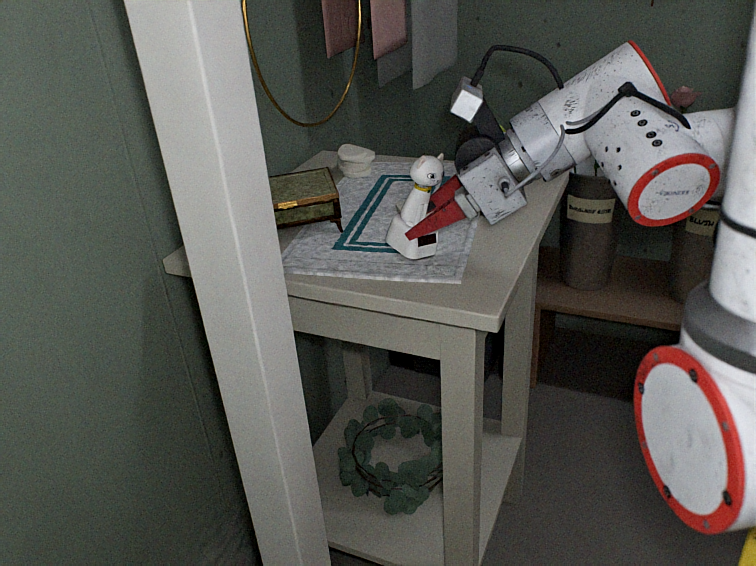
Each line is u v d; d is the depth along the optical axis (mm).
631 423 1552
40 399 744
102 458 848
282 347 660
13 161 668
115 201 803
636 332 1826
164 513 985
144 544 953
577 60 1539
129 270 842
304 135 1200
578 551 1258
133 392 883
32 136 684
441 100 1728
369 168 1067
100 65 751
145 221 856
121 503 894
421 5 1627
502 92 1650
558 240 1787
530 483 1413
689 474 398
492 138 665
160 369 927
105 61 757
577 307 1507
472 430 819
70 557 823
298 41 1133
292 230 902
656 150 533
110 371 838
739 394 355
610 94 595
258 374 637
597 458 1463
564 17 1505
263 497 744
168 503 991
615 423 1556
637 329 1820
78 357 786
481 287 731
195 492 1051
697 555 1232
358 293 740
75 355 781
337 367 1493
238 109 534
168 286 917
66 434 787
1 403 698
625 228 1692
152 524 963
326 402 1466
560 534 1294
